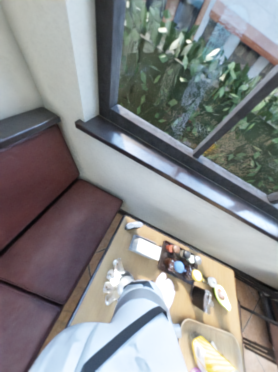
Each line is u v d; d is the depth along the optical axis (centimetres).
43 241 58.2
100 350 7.0
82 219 71.1
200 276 41.5
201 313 44.2
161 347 7.3
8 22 26.9
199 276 41.3
